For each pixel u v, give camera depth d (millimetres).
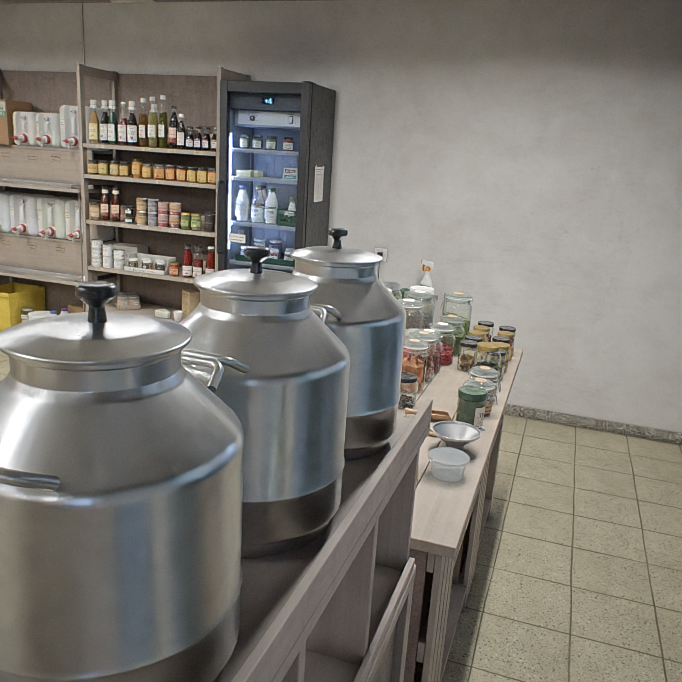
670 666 2228
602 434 4178
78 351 488
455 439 1859
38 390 494
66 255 4920
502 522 3065
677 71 3659
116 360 486
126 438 488
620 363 4113
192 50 4545
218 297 762
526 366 4306
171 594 511
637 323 4027
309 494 789
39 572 470
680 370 4010
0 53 5051
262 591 734
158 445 497
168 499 488
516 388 4361
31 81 4975
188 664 541
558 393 4280
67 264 4936
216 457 526
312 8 4219
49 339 501
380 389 1046
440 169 4193
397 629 1326
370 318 1005
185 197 4782
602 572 2730
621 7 3675
